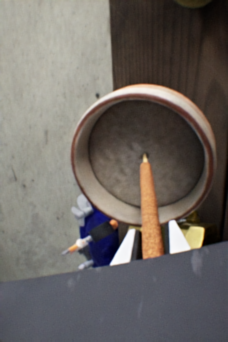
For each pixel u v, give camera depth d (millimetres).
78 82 1373
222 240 351
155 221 128
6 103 1818
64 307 57
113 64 381
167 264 60
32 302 61
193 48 307
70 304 57
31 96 1632
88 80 1330
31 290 65
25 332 53
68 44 1346
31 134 1730
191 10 295
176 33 314
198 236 321
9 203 2157
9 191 2104
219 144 321
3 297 65
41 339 50
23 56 1584
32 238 2079
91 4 1197
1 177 2126
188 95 328
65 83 1430
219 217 345
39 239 2018
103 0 1153
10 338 53
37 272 2190
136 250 112
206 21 289
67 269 1897
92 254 987
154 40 334
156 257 63
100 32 1211
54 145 1618
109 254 884
